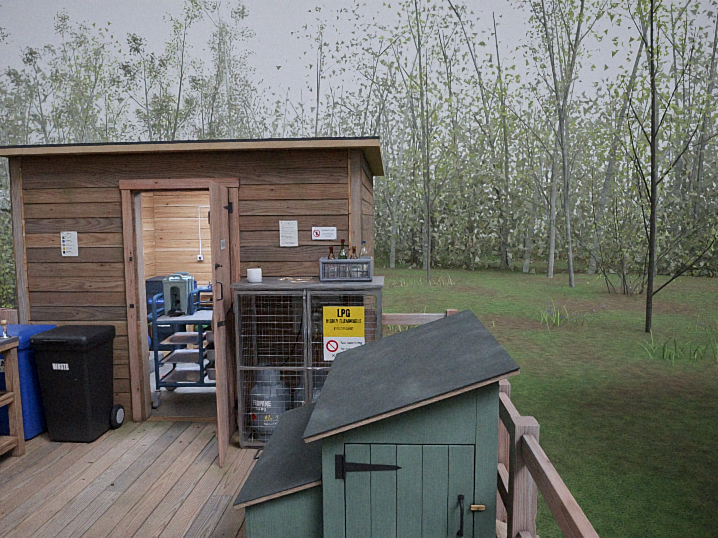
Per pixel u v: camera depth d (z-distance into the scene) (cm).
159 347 671.2
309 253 446.9
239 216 447.4
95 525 304.6
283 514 199.8
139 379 462.7
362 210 440.9
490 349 207.7
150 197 706.4
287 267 448.9
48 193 454.3
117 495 339.0
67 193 453.4
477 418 186.5
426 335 267.3
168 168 446.6
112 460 389.6
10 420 391.3
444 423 187.3
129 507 324.8
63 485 351.3
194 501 332.5
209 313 525.8
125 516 314.5
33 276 461.5
